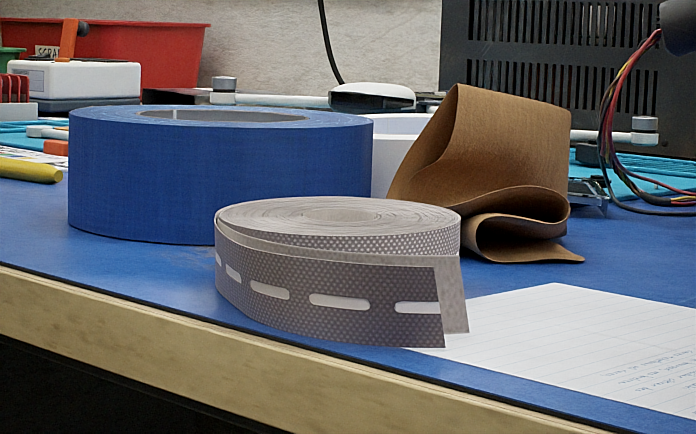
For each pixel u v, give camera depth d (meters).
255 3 1.577
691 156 1.020
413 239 0.462
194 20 1.654
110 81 1.295
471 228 0.567
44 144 0.915
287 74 1.549
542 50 1.108
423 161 0.629
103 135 0.591
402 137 0.685
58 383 1.253
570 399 0.361
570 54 1.089
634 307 0.483
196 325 0.442
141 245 0.578
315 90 1.519
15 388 1.219
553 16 1.098
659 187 0.836
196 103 1.382
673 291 0.517
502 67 1.137
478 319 0.455
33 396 1.234
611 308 0.480
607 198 0.706
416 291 0.407
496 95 0.611
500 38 1.154
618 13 1.056
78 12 1.819
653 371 0.392
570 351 0.414
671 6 0.700
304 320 0.422
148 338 0.459
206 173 0.576
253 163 0.577
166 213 0.581
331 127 0.594
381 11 1.444
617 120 1.063
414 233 0.462
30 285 0.507
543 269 0.555
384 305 0.409
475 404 0.363
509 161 0.618
